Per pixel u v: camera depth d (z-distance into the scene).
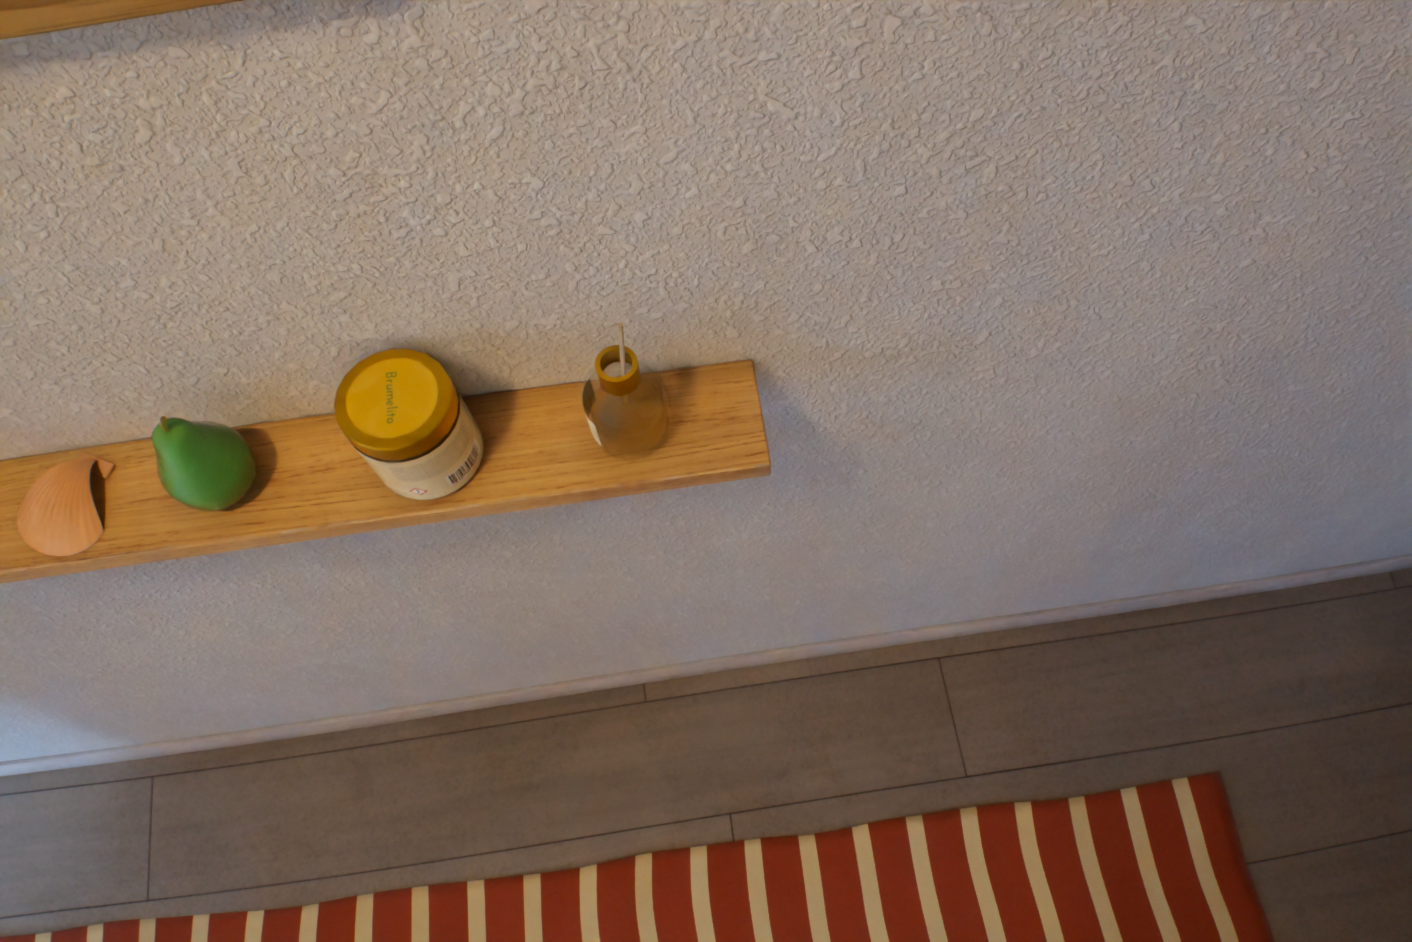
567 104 0.541
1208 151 0.658
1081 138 0.628
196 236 0.589
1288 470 1.235
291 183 0.563
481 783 1.644
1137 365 0.919
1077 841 1.596
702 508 1.071
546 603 1.276
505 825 1.618
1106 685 1.698
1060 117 0.608
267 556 1.016
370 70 0.503
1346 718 1.671
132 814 1.627
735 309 0.739
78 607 1.063
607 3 0.488
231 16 0.462
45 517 0.736
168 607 1.100
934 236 0.696
